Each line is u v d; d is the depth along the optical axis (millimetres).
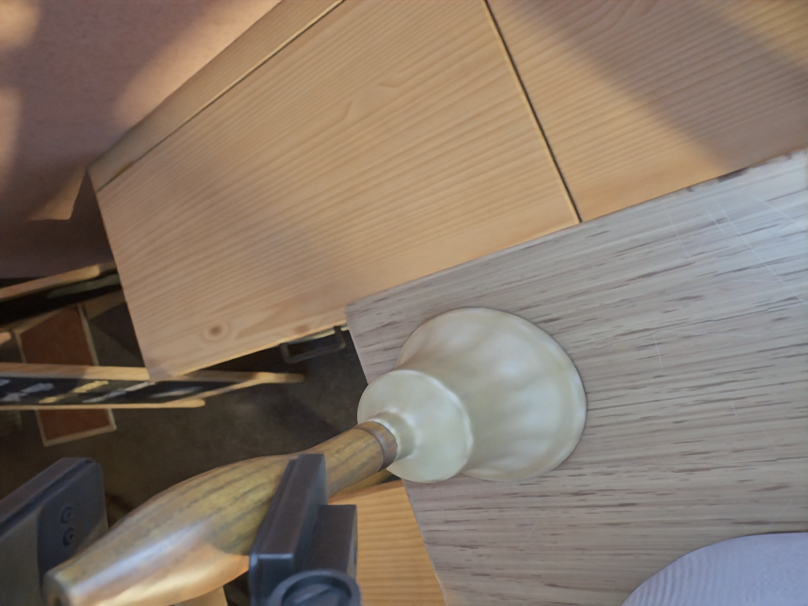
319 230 659
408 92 572
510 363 195
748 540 170
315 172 655
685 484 183
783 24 390
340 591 78
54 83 714
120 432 1860
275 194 697
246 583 1531
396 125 584
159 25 656
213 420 1557
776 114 397
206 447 1586
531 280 208
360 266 628
